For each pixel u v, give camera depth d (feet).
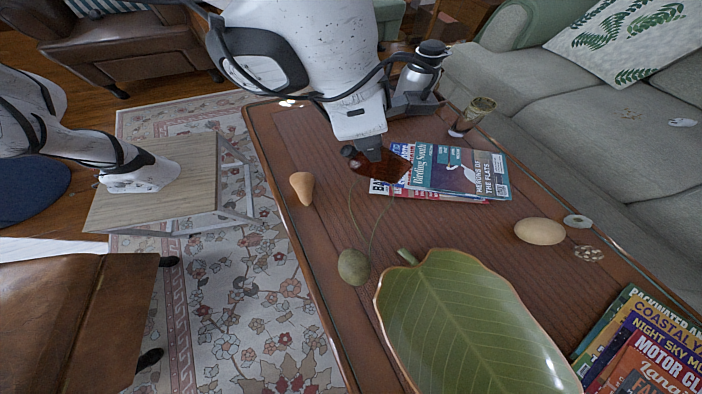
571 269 1.567
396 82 2.667
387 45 6.319
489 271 1.388
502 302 1.343
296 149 2.129
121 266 2.164
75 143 1.415
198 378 2.373
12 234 3.203
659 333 1.321
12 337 1.498
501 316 1.331
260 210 3.450
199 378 2.373
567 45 3.104
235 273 2.948
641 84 3.013
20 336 1.509
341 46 0.564
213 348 2.514
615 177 2.406
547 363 1.182
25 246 3.114
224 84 5.210
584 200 2.914
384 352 1.289
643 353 1.259
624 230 2.664
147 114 4.587
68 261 1.799
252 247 3.138
